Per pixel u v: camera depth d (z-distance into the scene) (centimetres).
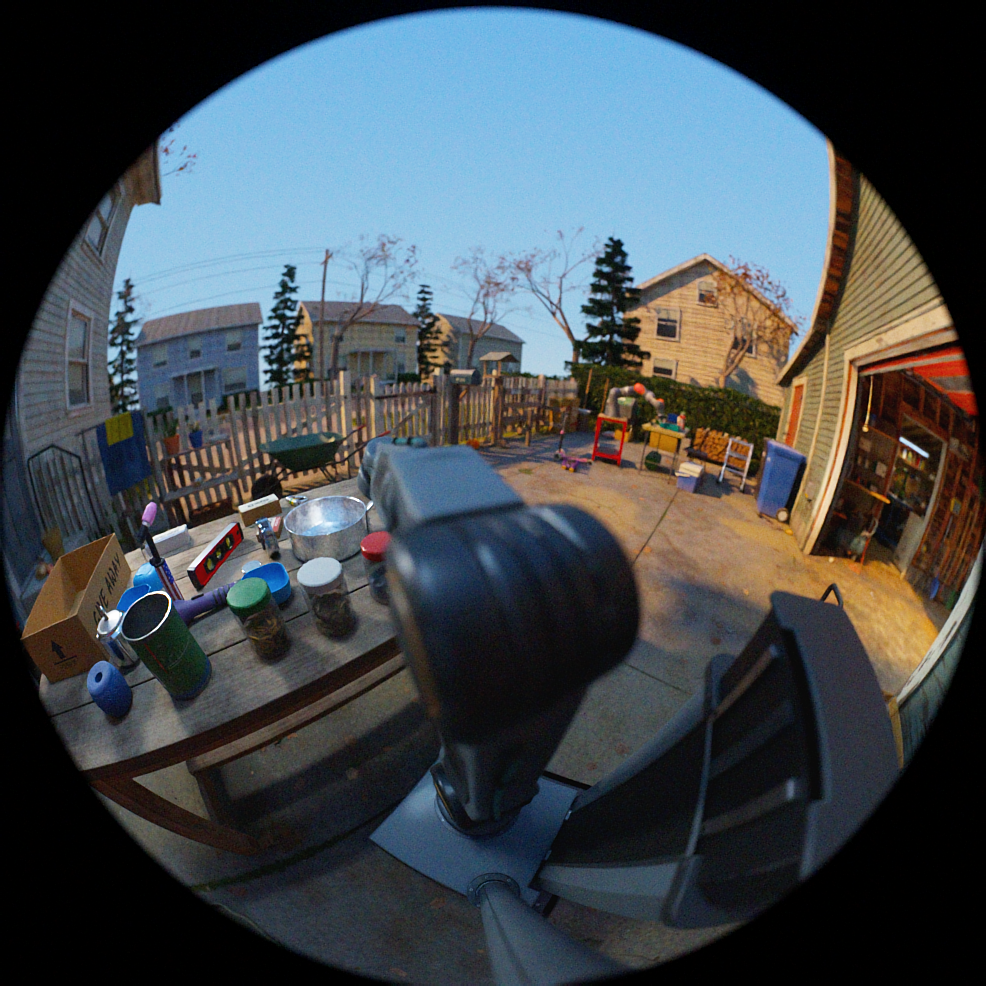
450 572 9.4
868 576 148.9
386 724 91.3
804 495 236.4
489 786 14.5
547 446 508.7
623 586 11.0
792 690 8.4
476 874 23.0
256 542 62.0
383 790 65.8
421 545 10.2
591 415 741.6
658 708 97.7
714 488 375.3
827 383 184.4
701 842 6.4
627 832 14.3
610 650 10.5
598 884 10.0
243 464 245.7
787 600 13.9
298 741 74.3
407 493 15.4
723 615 146.2
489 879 21.8
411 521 14.4
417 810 34.5
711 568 193.7
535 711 9.4
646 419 642.7
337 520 74.5
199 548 54.9
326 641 40.3
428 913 24.6
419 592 8.7
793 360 285.3
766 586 166.9
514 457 431.9
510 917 6.3
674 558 207.6
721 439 487.4
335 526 72.4
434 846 27.8
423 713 98.5
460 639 8.1
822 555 199.8
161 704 18.3
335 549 58.2
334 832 45.8
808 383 253.4
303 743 74.3
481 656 8.2
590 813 26.2
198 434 175.6
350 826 49.8
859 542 169.8
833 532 215.1
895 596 104.4
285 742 71.9
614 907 6.4
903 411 99.2
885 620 88.1
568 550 11.1
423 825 31.7
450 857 26.0
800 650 10.1
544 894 25.6
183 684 21.4
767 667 11.6
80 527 91.1
